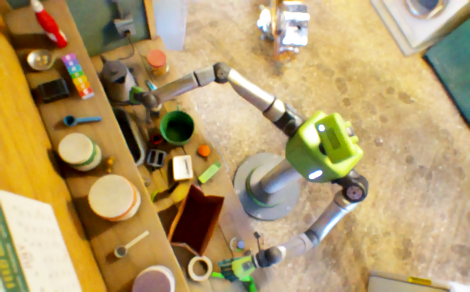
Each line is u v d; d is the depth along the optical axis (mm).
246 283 1646
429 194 2920
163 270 1050
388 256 2715
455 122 3162
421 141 3050
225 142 2768
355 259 2669
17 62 1230
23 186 803
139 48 1896
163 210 1679
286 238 2631
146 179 1705
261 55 3040
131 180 1209
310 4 3276
